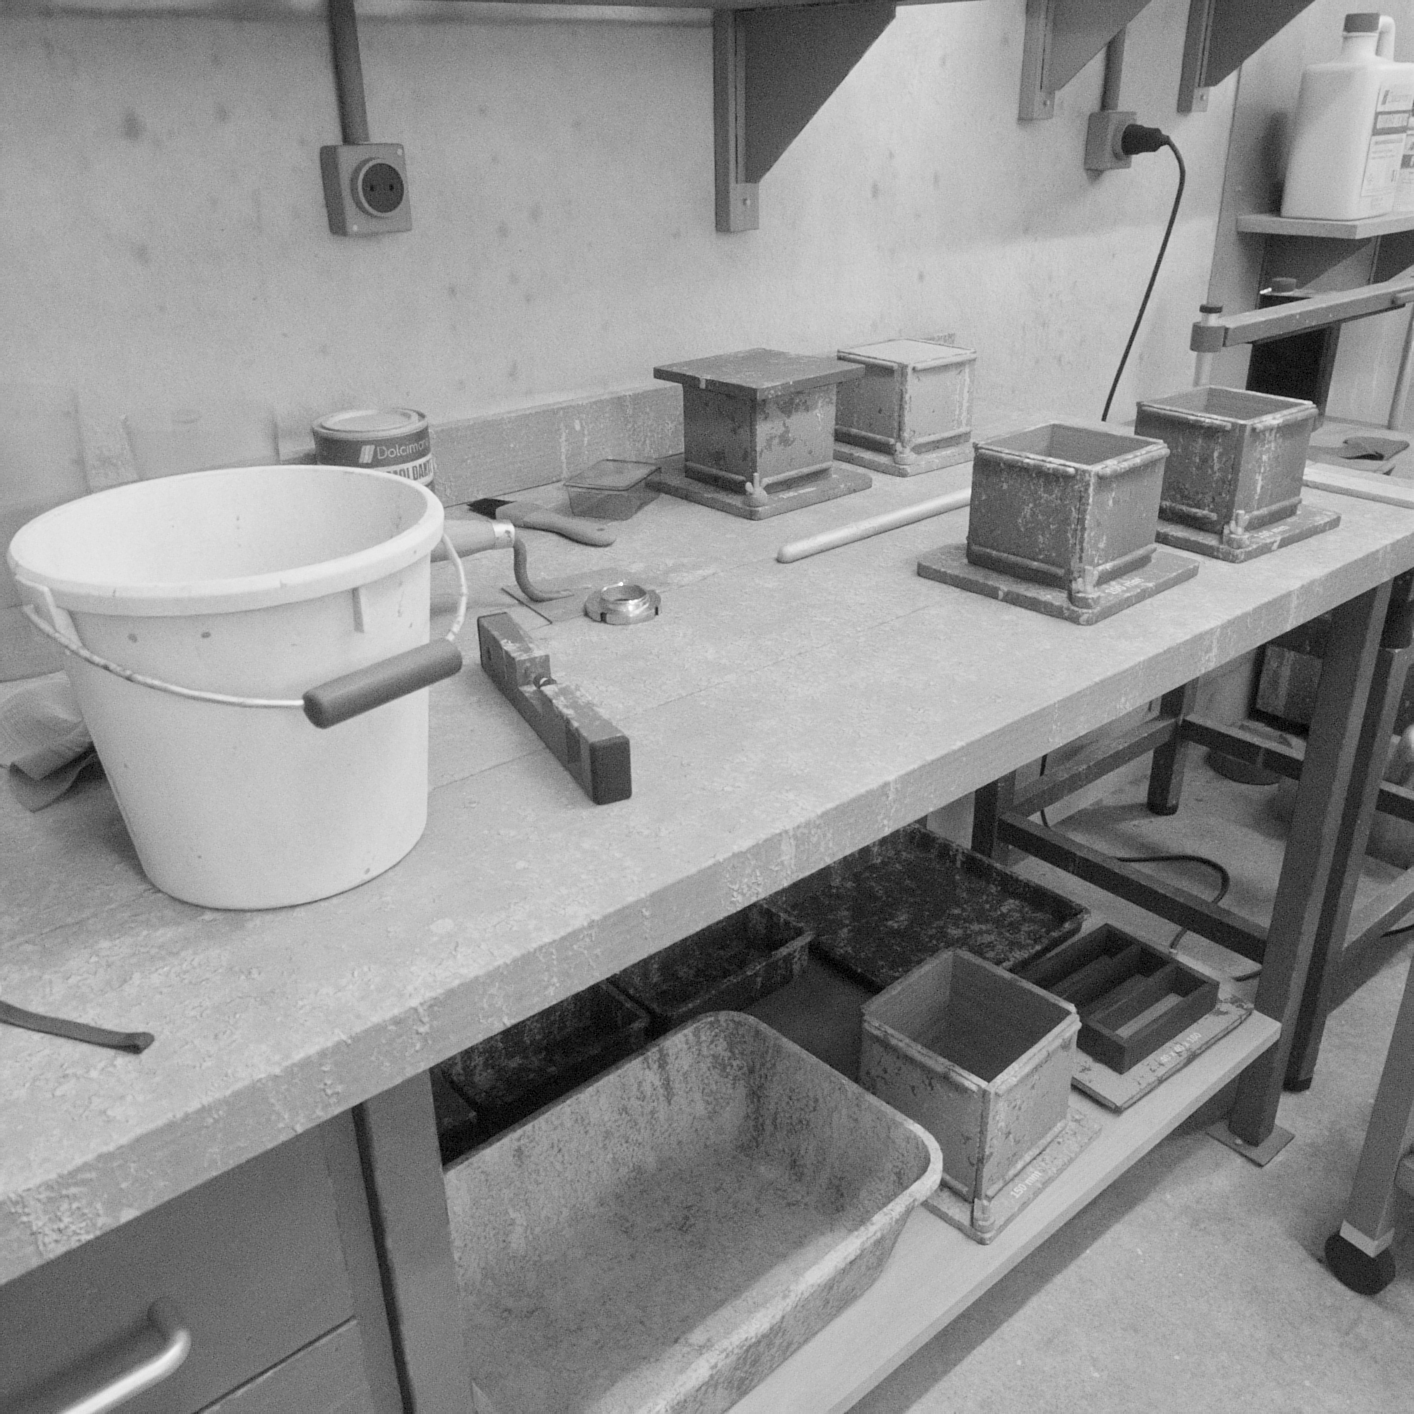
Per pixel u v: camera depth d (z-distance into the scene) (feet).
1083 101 5.940
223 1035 1.905
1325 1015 5.653
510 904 2.199
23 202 3.356
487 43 4.026
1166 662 3.168
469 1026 2.053
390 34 3.826
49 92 3.317
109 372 3.618
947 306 5.779
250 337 3.839
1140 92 6.189
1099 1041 4.841
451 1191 3.917
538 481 4.502
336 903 2.211
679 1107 4.494
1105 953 5.455
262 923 2.161
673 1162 4.492
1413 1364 4.528
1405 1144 4.457
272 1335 2.248
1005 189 5.785
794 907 5.926
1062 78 5.545
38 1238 1.680
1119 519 3.387
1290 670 8.657
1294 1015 5.206
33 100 3.300
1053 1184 4.430
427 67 3.928
